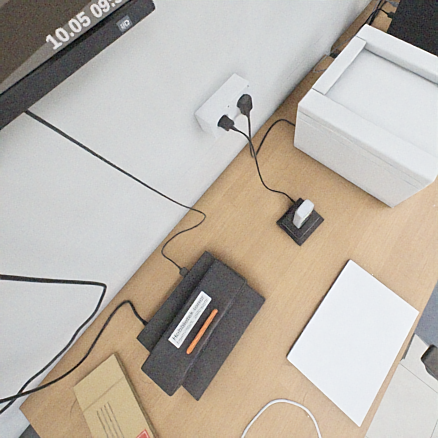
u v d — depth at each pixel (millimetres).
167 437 628
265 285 751
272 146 921
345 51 761
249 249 789
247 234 806
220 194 857
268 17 611
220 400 653
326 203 839
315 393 655
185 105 543
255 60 669
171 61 449
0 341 482
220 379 669
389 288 742
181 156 635
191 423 637
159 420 640
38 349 591
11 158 327
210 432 630
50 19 210
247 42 598
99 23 241
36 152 348
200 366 642
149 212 656
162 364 597
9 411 632
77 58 243
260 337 702
